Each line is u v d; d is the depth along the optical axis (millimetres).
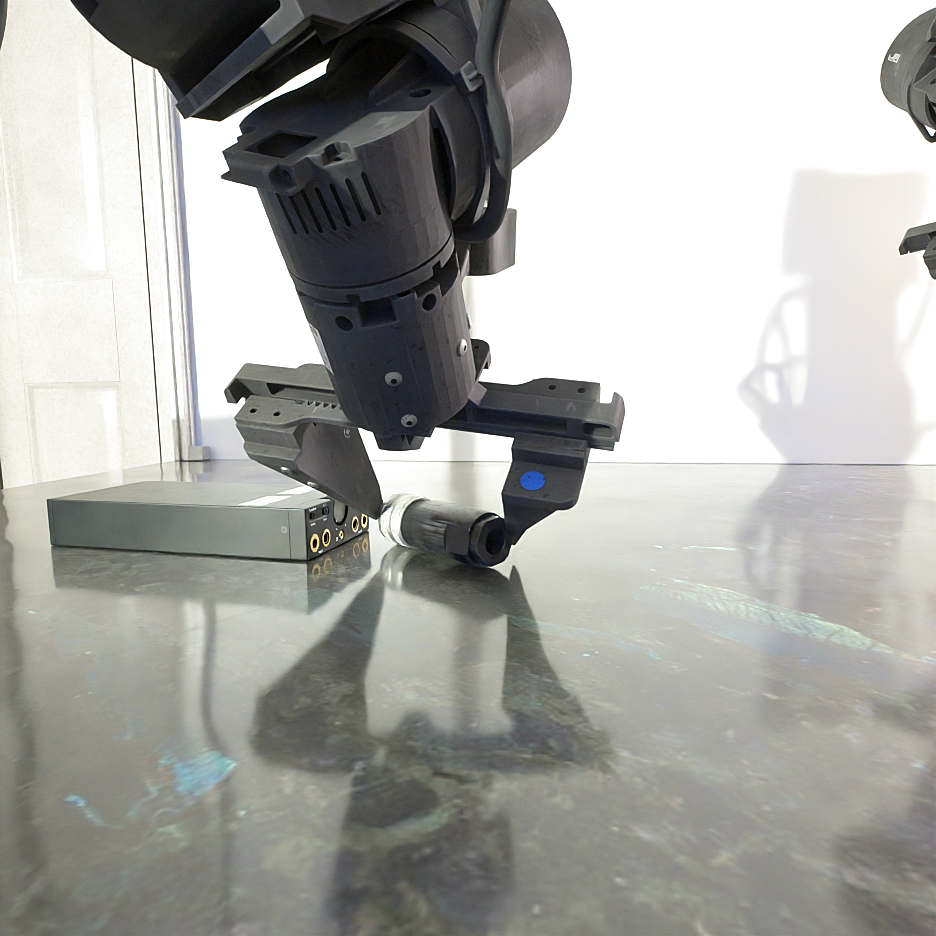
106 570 305
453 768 140
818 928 98
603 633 217
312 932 98
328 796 131
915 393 664
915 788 131
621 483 568
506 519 276
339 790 133
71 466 1268
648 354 711
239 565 311
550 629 222
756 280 680
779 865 111
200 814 126
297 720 162
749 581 274
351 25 159
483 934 97
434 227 195
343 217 178
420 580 282
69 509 351
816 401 683
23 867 113
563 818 124
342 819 124
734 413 701
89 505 347
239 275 795
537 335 732
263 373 284
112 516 344
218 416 824
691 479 587
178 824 123
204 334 814
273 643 213
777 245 672
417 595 261
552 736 153
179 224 796
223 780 137
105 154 1169
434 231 196
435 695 175
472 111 187
